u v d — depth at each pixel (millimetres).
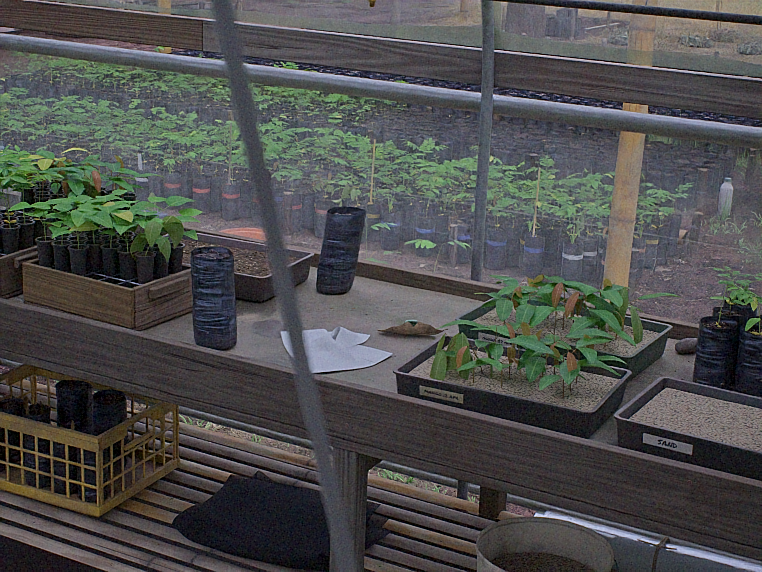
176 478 3353
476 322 2841
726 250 6725
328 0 17311
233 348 2772
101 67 9656
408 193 6815
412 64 3230
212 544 2986
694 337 2914
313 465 3456
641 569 2901
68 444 3097
